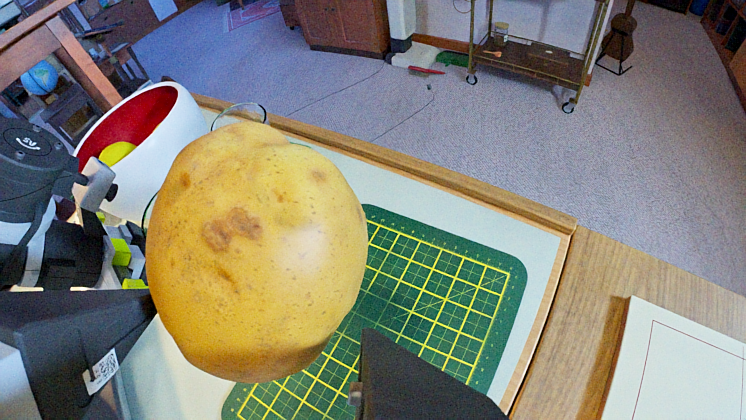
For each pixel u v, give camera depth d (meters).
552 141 1.611
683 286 0.265
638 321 0.247
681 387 0.202
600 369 0.240
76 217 0.240
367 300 0.314
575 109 1.750
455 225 0.354
